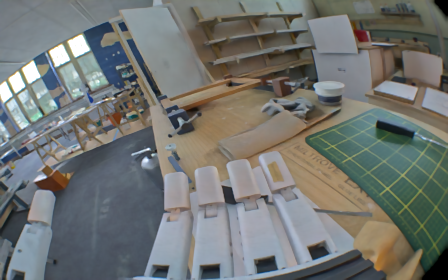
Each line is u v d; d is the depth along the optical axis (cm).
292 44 237.2
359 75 80.9
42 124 534.3
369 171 16.7
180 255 5.5
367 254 6.2
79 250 83.0
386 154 16.9
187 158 40.0
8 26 120.8
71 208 137.0
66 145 403.6
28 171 311.8
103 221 112.0
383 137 20.1
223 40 190.0
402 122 19.3
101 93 550.4
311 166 24.2
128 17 139.4
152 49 167.5
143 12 148.7
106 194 147.7
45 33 231.1
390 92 52.9
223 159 35.2
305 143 30.2
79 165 238.8
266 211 6.7
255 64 242.2
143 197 130.8
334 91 36.1
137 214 113.0
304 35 232.3
